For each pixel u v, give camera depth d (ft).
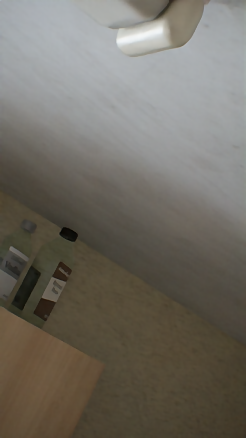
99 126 3.220
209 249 4.224
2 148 4.296
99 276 5.820
